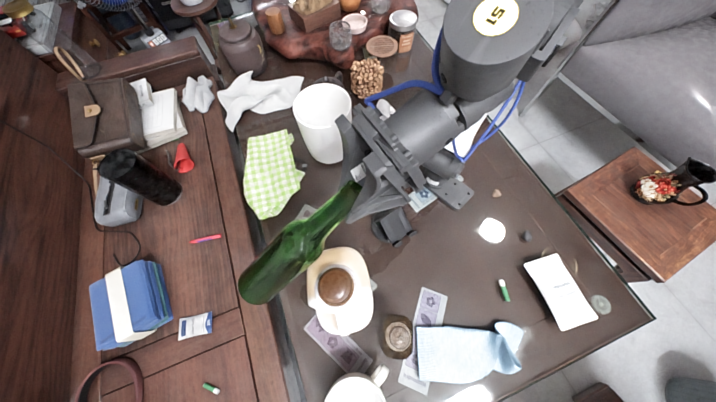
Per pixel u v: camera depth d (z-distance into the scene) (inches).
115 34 59.58
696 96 33.49
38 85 34.26
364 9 33.72
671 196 28.22
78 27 40.82
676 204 30.58
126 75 38.54
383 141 8.10
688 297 39.94
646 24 36.65
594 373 36.40
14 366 22.06
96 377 25.60
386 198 10.44
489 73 5.95
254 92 29.37
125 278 26.54
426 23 70.84
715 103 32.68
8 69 31.14
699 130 33.20
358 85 29.35
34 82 33.86
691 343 37.42
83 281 29.68
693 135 33.65
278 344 26.77
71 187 33.41
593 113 55.58
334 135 22.02
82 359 26.32
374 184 8.51
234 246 30.69
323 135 21.67
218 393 24.64
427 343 19.79
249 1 78.86
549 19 5.30
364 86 28.72
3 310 22.71
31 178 29.06
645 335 38.07
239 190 33.96
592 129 53.84
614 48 38.67
